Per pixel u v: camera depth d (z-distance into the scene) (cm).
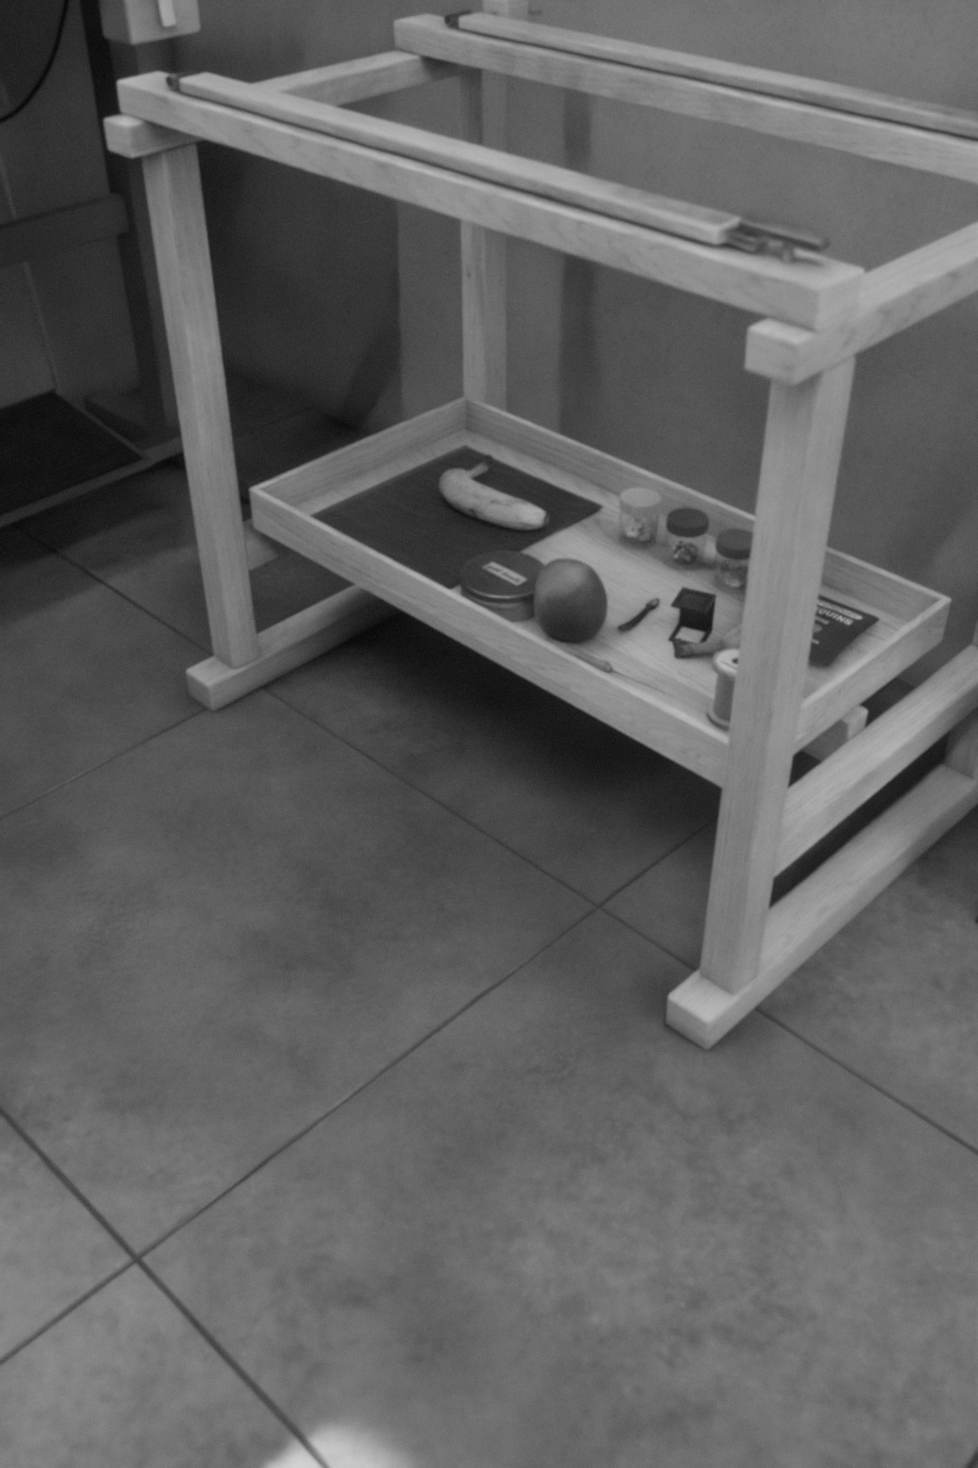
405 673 177.8
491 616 138.3
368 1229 116.0
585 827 154.7
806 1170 120.1
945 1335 108.2
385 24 188.5
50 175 217.7
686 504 158.9
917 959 139.0
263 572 197.1
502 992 136.1
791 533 101.3
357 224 210.4
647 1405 104.2
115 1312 110.3
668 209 96.7
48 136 214.7
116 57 186.4
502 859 150.8
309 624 179.4
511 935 142.0
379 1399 104.7
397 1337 108.6
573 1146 122.2
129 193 197.2
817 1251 114.0
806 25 146.6
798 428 96.8
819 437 96.7
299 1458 101.3
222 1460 101.3
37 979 137.9
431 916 144.2
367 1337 108.6
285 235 223.7
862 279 91.8
